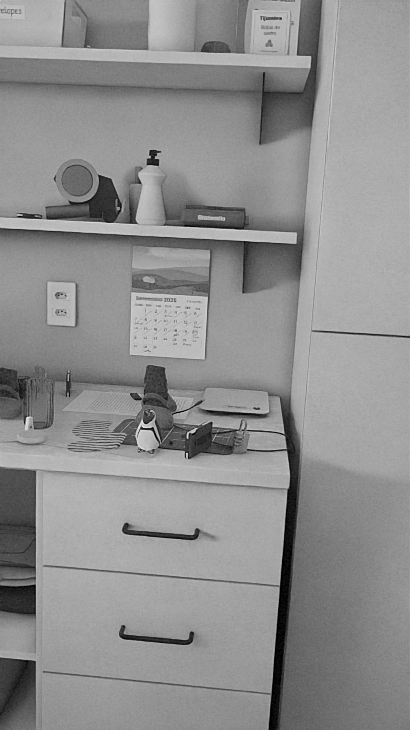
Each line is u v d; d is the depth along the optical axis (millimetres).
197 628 1329
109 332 1843
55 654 1366
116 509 1294
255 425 1540
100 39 1700
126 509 1293
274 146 1716
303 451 1378
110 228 1550
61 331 1853
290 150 1715
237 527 1282
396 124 1244
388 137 1249
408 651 1445
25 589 1561
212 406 1619
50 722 1397
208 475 1245
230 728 1367
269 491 1263
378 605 1430
